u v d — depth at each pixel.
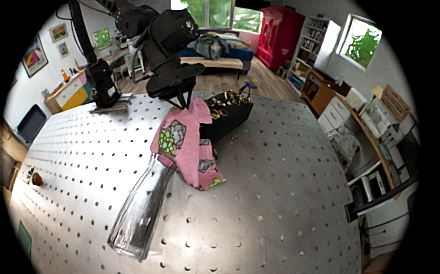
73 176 0.273
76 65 1.253
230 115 0.315
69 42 0.858
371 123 0.731
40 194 0.205
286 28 1.973
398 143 0.425
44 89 0.745
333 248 0.185
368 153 1.001
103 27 1.478
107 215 0.231
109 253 0.181
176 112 0.268
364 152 1.079
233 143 0.368
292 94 2.356
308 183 0.295
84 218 0.213
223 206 0.266
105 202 0.248
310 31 1.544
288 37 2.172
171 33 0.141
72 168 0.287
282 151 0.353
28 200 0.167
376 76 0.605
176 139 0.272
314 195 0.275
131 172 0.299
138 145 0.348
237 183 0.296
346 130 0.667
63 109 1.066
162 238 0.221
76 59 1.221
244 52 2.230
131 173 0.298
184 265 0.193
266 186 0.292
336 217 0.232
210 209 0.261
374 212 0.739
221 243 0.222
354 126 1.103
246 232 0.234
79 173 0.281
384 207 0.584
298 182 0.297
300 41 1.839
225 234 0.232
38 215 0.160
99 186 0.268
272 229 0.235
